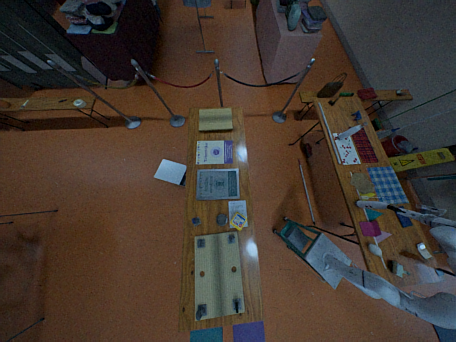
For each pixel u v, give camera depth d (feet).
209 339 2.918
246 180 3.465
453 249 1.759
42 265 4.684
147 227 5.210
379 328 4.516
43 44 5.127
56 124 6.497
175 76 7.849
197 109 4.132
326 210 5.712
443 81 5.212
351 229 5.505
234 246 2.913
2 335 4.083
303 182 6.073
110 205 5.412
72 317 4.281
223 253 2.862
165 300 4.517
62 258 4.773
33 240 4.912
